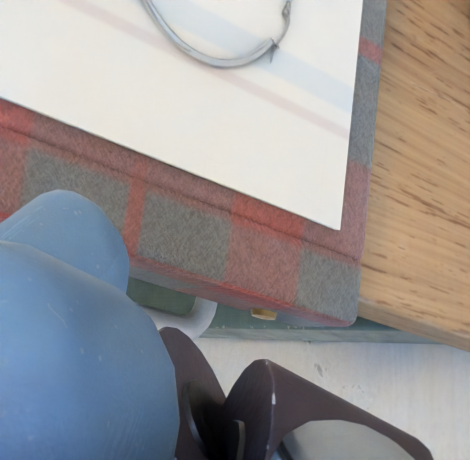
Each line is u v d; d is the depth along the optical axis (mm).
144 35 227
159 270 234
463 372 566
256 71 249
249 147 246
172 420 71
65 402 59
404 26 303
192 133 234
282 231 255
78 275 69
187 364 82
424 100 307
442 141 312
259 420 74
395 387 612
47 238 125
